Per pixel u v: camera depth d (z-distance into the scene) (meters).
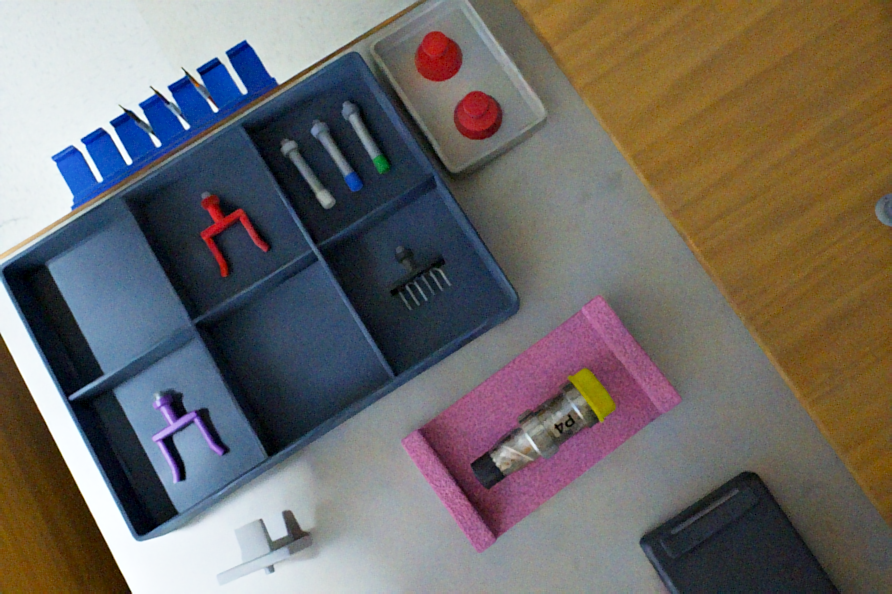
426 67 0.526
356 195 0.523
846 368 0.475
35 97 1.550
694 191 0.501
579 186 0.519
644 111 0.513
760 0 0.522
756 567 0.449
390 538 0.485
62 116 1.539
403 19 0.548
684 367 0.493
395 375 0.477
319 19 1.542
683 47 0.519
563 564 0.476
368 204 0.521
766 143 0.504
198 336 0.487
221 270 0.514
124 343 0.514
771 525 0.452
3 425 0.584
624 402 0.480
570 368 0.485
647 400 0.479
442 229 0.515
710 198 0.499
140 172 0.541
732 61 0.515
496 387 0.486
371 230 0.517
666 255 0.507
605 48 0.522
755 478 0.458
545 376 0.486
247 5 1.557
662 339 0.497
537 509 0.483
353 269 0.513
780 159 0.501
